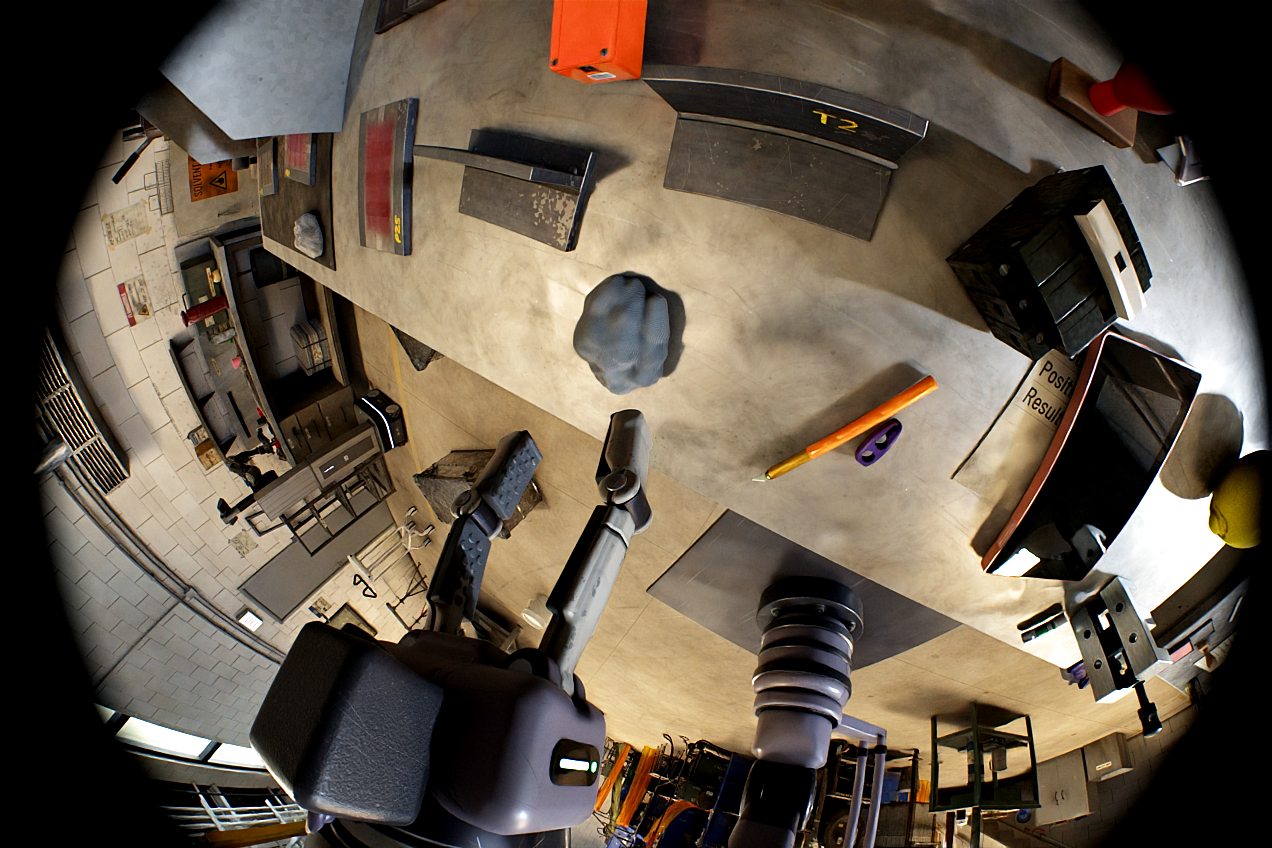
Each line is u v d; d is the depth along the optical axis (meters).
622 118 0.160
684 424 0.256
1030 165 0.083
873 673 1.669
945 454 0.182
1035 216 0.075
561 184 0.169
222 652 1.605
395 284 0.314
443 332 0.317
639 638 2.539
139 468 0.844
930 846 1.209
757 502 0.264
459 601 0.079
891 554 0.235
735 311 0.199
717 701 2.735
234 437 1.666
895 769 2.523
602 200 0.193
